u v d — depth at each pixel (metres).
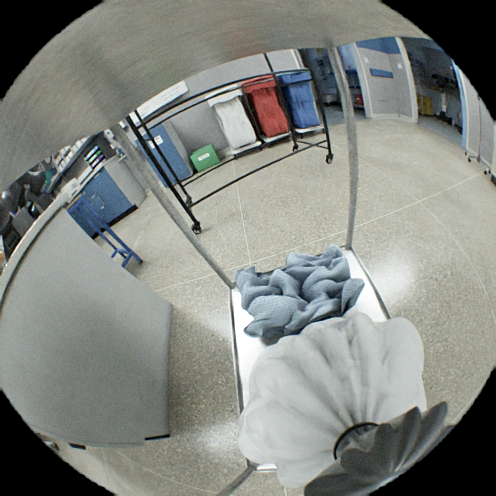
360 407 0.071
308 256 0.466
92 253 0.465
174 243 1.220
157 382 0.498
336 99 3.148
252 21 0.053
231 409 0.418
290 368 0.157
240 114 1.599
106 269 0.511
